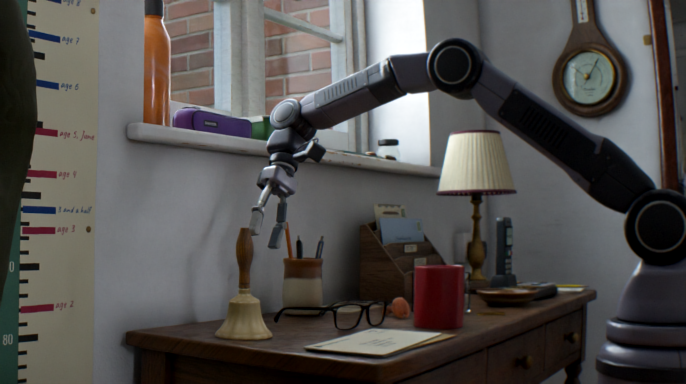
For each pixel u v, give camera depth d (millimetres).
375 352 886
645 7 1925
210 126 1391
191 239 1286
